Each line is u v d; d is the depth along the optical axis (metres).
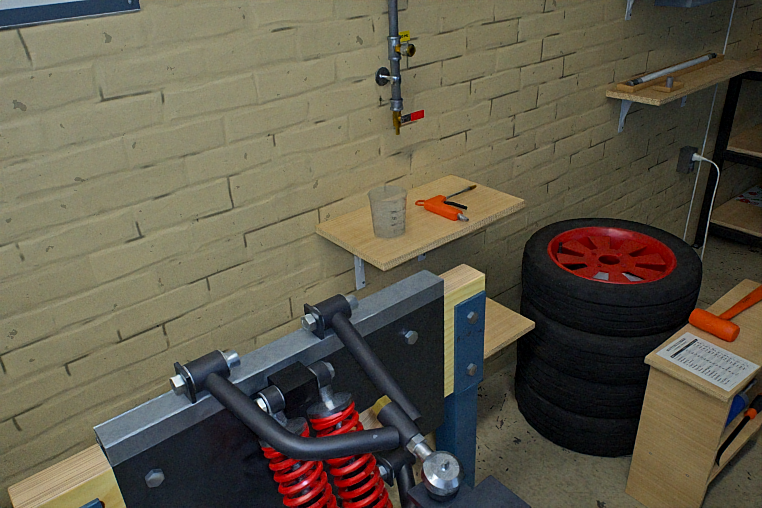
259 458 0.718
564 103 1.942
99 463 0.605
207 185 1.262
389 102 1.491
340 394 0.704
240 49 1.206
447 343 0.883
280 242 1.430
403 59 1.472
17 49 0.973
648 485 1.682
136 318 1.265
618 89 2.053
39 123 1.029
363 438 0.598
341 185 1.486
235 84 1.225
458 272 0.891
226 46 1.186
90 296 1.188
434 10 1.480
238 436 0.685
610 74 2.049
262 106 1.279
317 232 1.475
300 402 0.674
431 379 0.882
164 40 1.110
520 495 1.770
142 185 1.177
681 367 1.466
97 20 1.031
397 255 1.320
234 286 1.391
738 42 2.564
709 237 3.059
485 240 1.929
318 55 1.321
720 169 2.800
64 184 1.087
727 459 1.594
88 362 1.232
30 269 1.101
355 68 1.393
